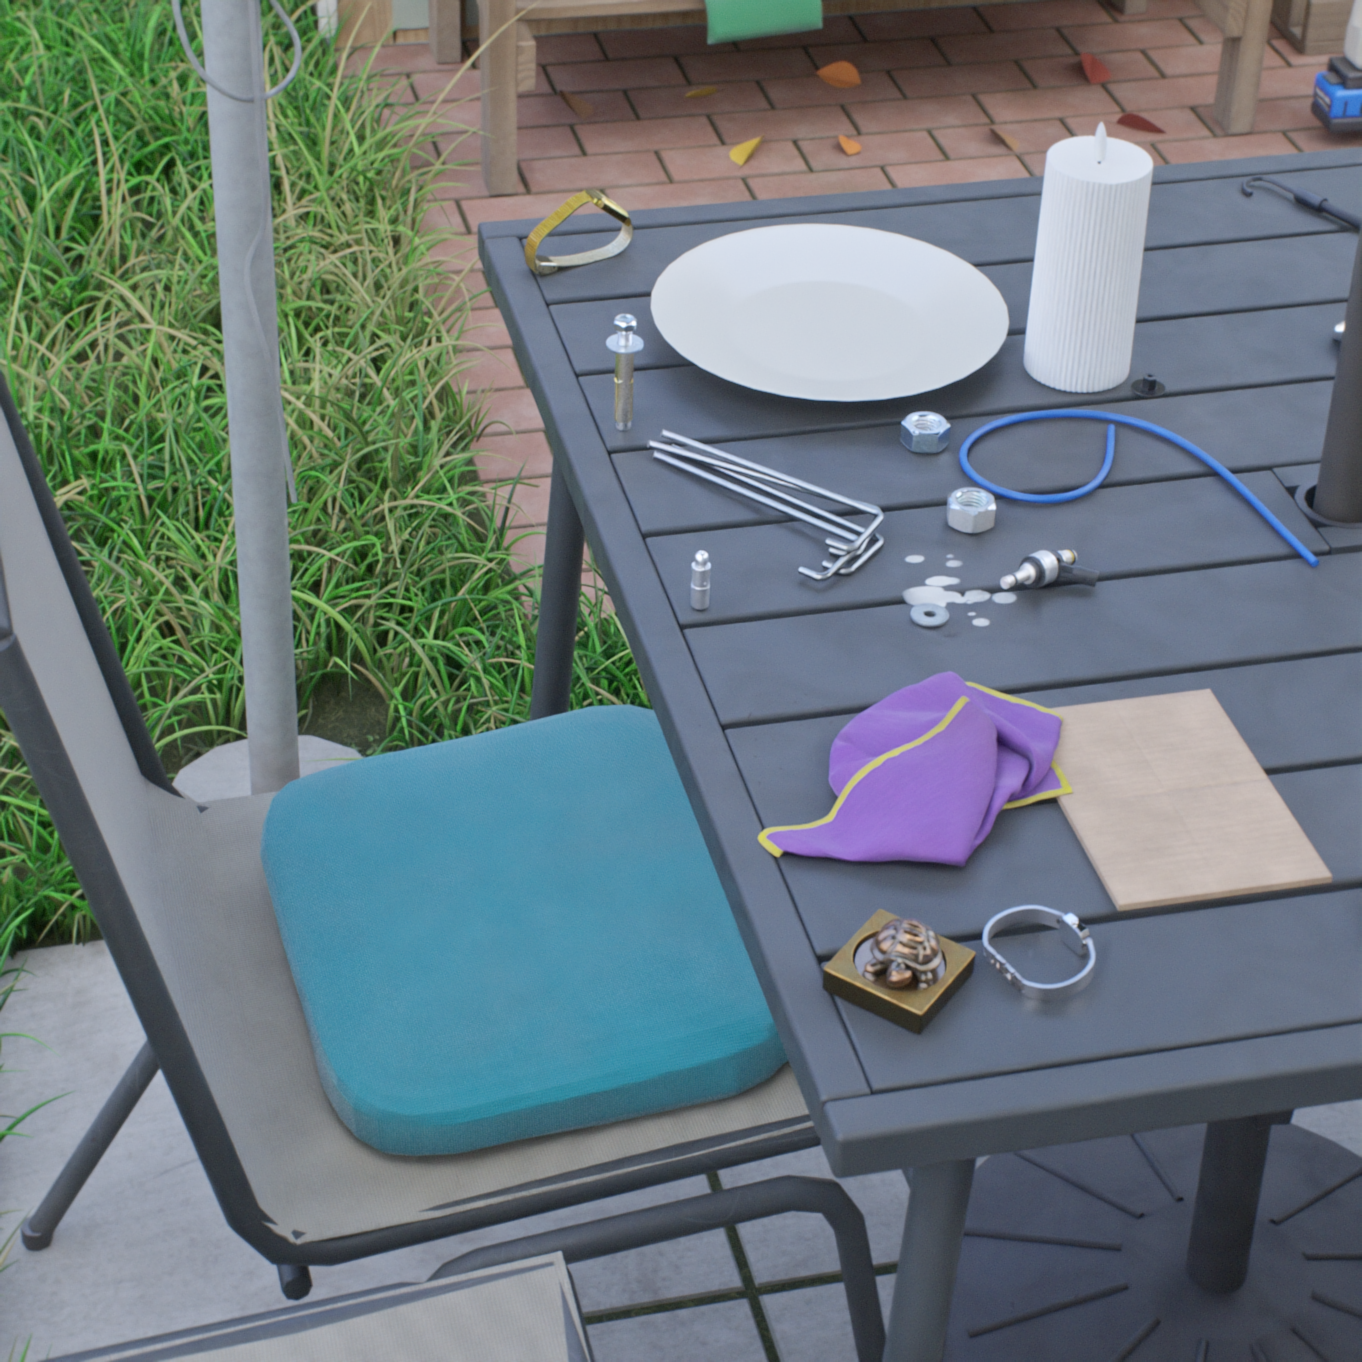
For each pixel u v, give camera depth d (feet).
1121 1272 7.686
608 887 6.586
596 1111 6.185
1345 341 6.273
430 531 10.373
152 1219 7.985
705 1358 7.653
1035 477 6.542
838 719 5.773
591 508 6.370
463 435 10.933
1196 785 5.618
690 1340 7.700
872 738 5.672
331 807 6.854
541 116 13.750
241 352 8.501
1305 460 6.647
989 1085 4.937
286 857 6.732
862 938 5.164
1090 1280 7.680
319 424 10.796
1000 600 6.132
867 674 5.901
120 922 5.449
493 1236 7.972
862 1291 6.366
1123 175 6.630
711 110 13.873
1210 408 6.818
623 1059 6.183
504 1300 5.502
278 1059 6.450
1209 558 6.296
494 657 9.850
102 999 8.689
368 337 11.589
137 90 13.083
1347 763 5.744
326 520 10.418
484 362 11.852
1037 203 7.651
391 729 9.830
